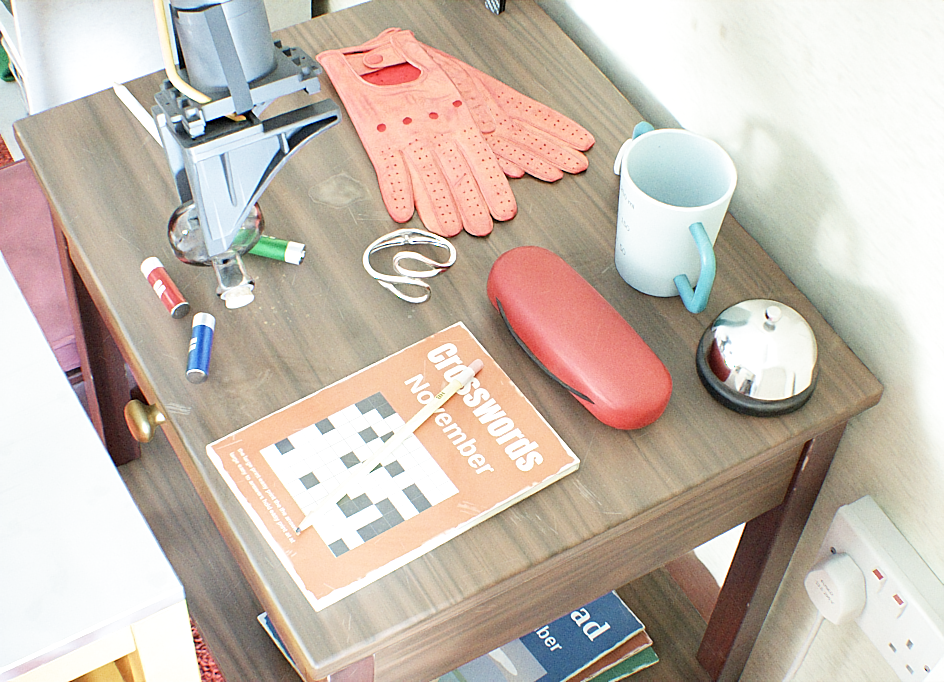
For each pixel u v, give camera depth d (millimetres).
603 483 998
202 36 934
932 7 915
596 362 1008
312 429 997
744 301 1050
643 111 1266
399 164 1154
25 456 1000
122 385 1399
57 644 917
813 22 1026
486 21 1277
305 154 1165
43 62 1612
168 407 1011
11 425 1015
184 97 956
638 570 1102
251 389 1025
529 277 1050
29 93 1634
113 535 968
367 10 1276
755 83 1113
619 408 996
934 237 998
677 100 1214
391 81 1204
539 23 1280
